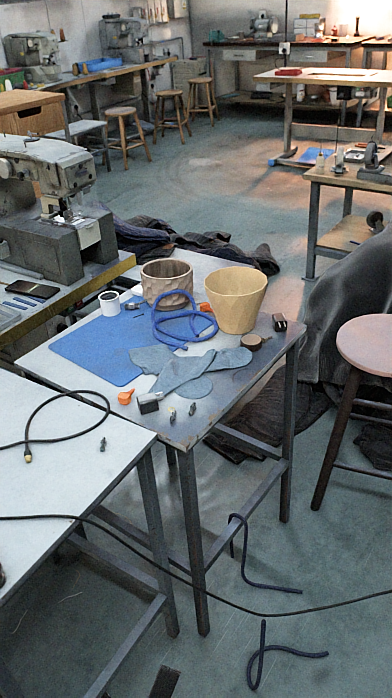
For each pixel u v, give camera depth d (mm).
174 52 7063
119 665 1214
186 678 1378
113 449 1029
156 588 1362
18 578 814
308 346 2355
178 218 4020
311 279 3098
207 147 5631
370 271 2119
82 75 5313
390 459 1895
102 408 1141
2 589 800
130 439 1048
